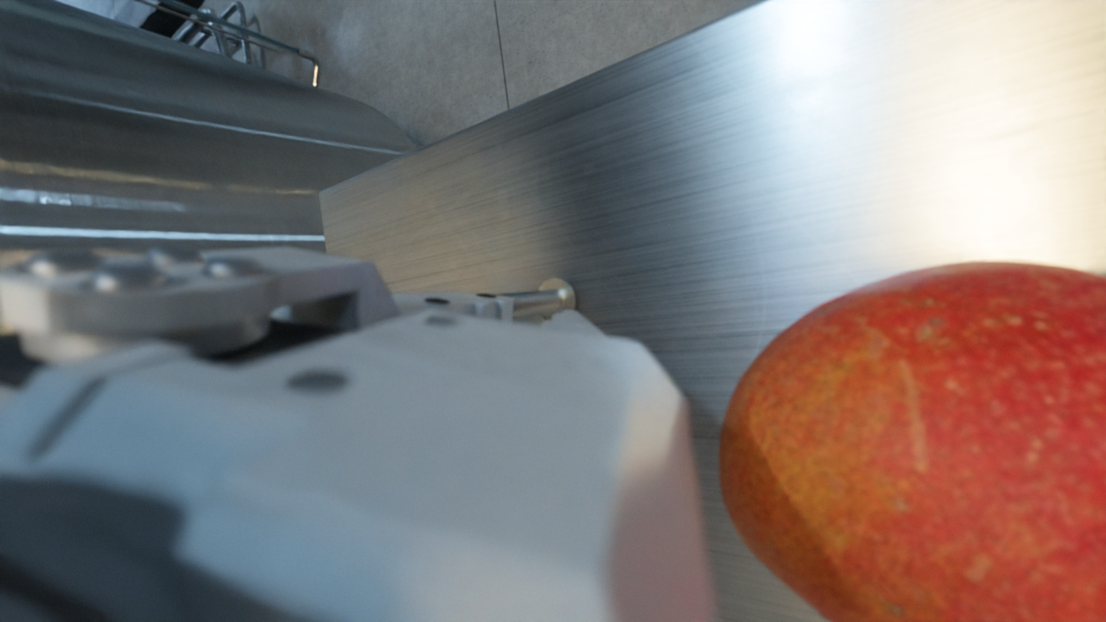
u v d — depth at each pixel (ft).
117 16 8.854
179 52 2.575
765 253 0.437
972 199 0.356
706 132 0.457
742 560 0.471
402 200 0.704
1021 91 0.337
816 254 0.414
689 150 0.467
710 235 0.462
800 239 0.420
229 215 2.207
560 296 0.534
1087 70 0.319
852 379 0.227
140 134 2.038
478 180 0.620
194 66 2.532
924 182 0.370
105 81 2.053
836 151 0.400
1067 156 0.327
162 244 1.969
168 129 2.141
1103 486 0.174
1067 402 0.186
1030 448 0.184
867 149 0.388
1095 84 0.318
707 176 0.460
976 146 0.352
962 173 0.358
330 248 0.815
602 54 3.583
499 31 4.092
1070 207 0.329
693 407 0.485
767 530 0.249
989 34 0.344
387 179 0.719
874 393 0.217
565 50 3.754
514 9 3.989
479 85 4.262
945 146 0.362
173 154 2.106
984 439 0.190
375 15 4.950
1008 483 0.184
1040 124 0.333
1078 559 0.173
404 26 4.727
